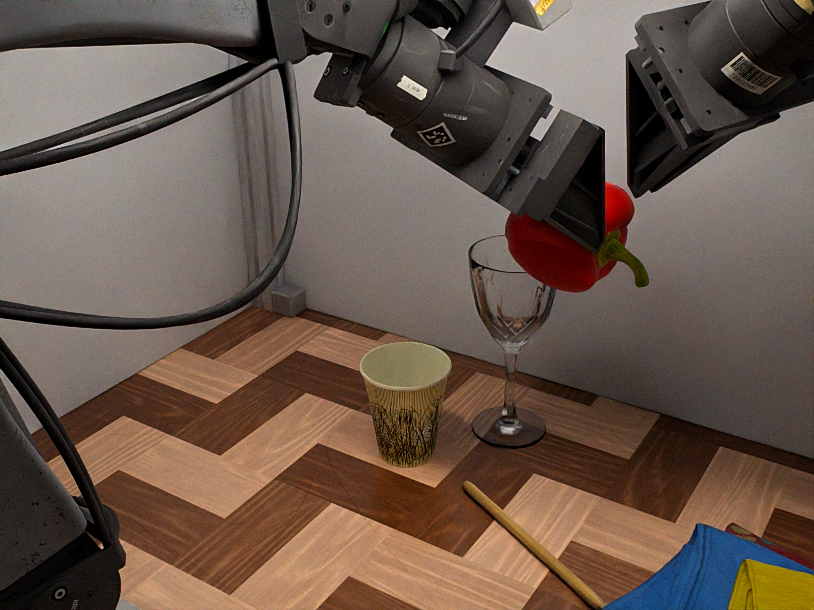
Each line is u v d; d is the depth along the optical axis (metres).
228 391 0.931
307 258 1.060
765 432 0.833
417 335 1.014
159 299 0.968
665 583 0.673
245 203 1.037
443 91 0.558
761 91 0.498
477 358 0.981
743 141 0.747
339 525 0.748
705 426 0.864
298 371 0.963
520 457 0.826
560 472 0.806
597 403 0.903
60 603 0.481
